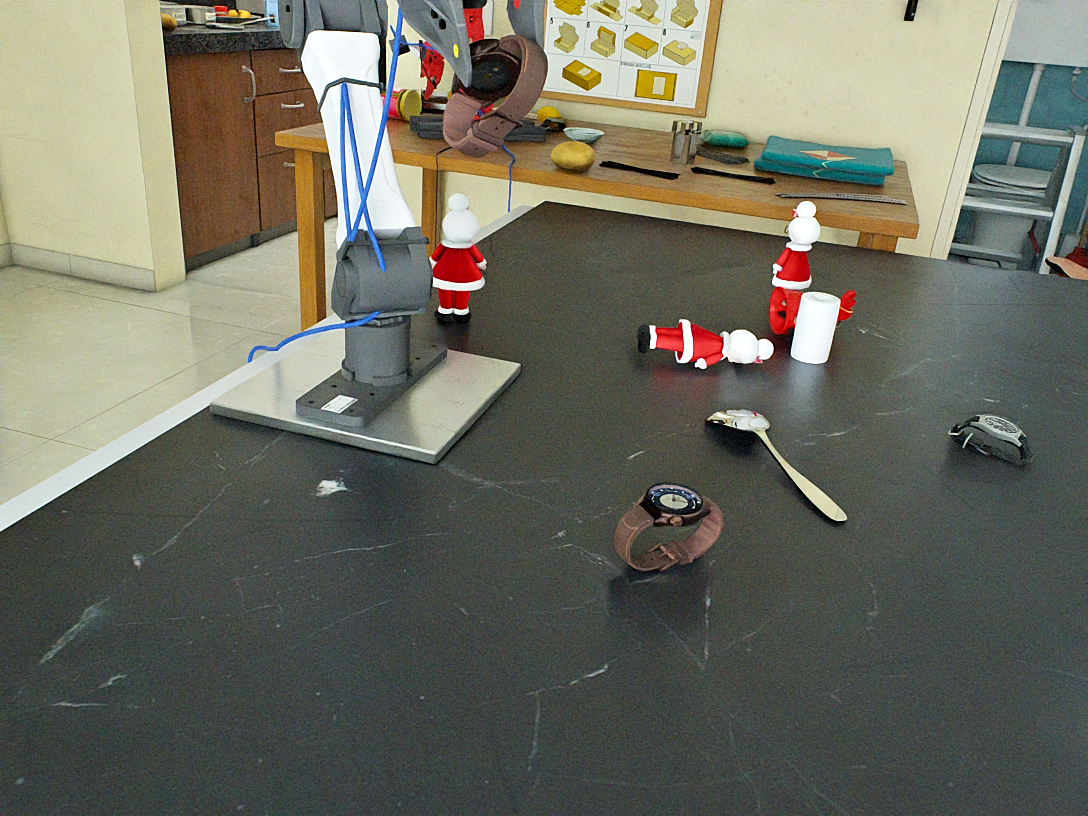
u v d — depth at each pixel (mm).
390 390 870
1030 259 3386
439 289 1096
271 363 969
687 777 502
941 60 2190
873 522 765
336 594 621
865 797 500
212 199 3403
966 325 1268
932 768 523
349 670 556
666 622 622
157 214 3104
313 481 752
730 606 644
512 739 516
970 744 542
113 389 2465
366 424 824
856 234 2396
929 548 735
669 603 641
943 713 564
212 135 3333
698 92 2373
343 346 986
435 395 892
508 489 765
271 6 3709
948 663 608
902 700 572
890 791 505
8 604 587
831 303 1058
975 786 514
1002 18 2123
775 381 1028
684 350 1027
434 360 951
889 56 2220
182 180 3228
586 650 589
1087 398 1056
